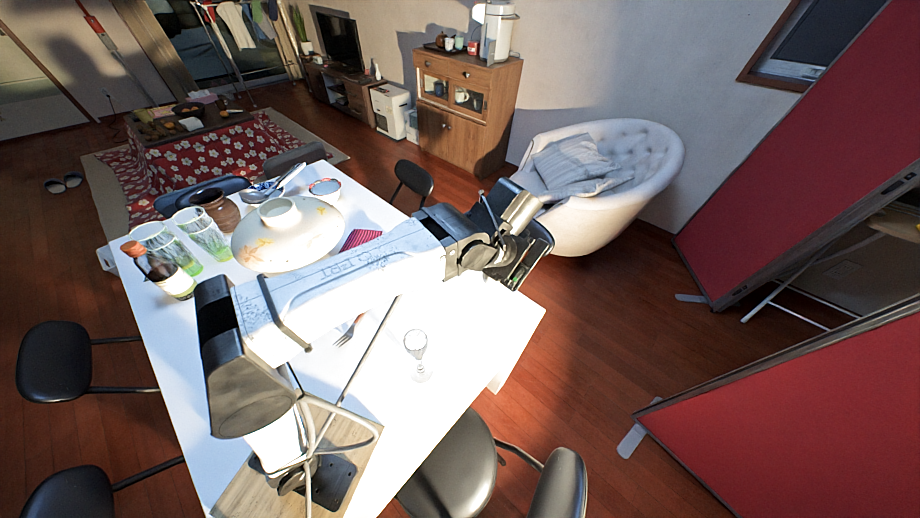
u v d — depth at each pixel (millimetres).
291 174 1024
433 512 671
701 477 1032
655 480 1066
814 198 1145
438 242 272
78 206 2132
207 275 824
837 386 604
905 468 578
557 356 1389
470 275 837
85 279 1668
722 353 1411
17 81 2664
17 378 636
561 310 1568
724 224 1539
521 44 1942
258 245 612
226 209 888
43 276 1679
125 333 1440
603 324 1512
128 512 986
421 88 2357
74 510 519
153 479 1047
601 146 1699
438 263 277
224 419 215
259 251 607
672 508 1012
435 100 2324
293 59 4063
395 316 740
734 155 1514
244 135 2360
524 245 431
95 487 557
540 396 1262
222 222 895
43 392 634
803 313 1576
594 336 1464
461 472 718
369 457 520
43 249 1827
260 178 2241
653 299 1627
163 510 990
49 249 1828
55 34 2669
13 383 1269
